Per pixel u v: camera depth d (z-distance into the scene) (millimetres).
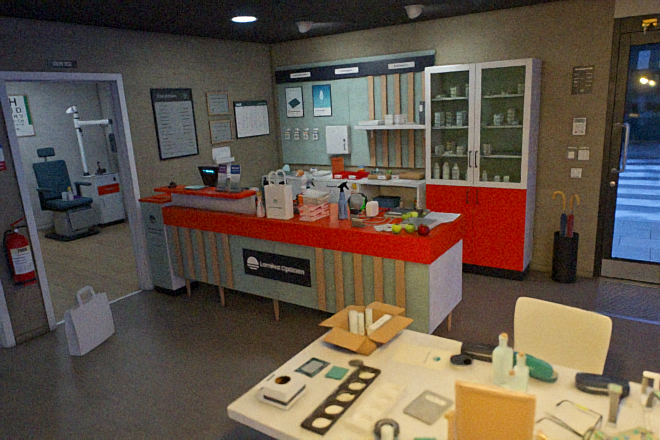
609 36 3952
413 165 5151
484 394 1162
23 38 3614
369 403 1567
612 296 4028
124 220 7768
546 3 4149
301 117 5862
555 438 1388
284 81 5845
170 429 2659
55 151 7642
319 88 5610
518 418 1149
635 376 2912
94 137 8159
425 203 4918
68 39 3890
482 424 1201
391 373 1762
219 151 5365
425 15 4468
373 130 5323
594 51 4034
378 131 5318
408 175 5021
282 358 3339
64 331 3943
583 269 4480
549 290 4229
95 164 8216
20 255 3578
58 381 3203
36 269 3840
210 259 4097
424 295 3004
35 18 3649
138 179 4542
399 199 5165
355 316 1963
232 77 5436
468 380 1693
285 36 5346
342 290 3339
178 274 4371
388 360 1851
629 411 1486
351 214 3457
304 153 5964
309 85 5688
